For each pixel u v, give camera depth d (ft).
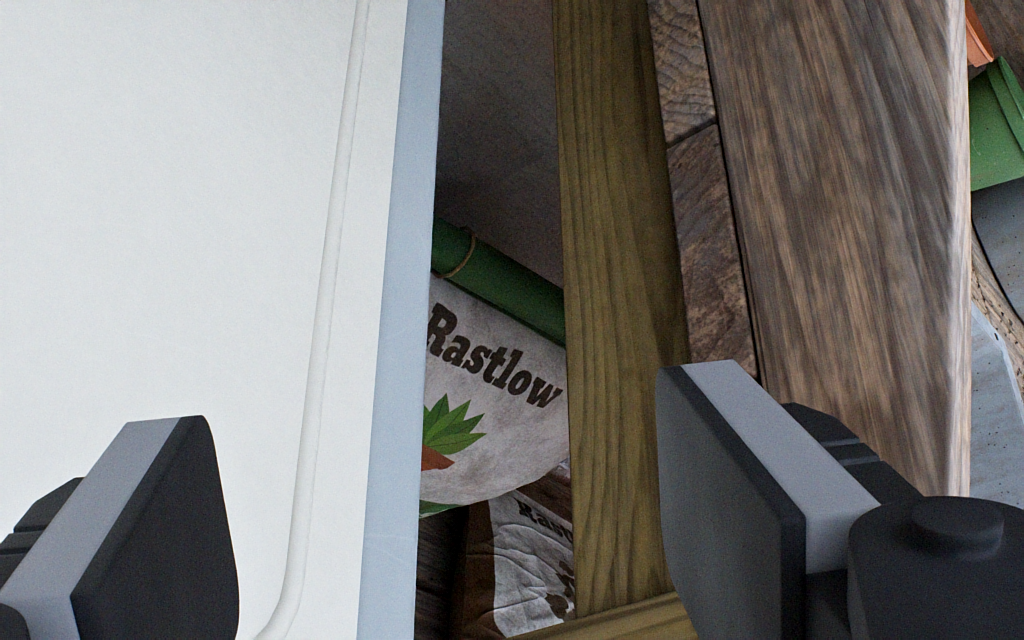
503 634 3.703
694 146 1.407
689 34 1.520
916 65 1.212
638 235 1.491
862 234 1.161
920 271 1.089
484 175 3.377
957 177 1.125
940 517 0.189
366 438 0.920
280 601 0.776
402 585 0.877
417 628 3.832
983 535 0.181
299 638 0.778
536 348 3.018
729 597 0.262
